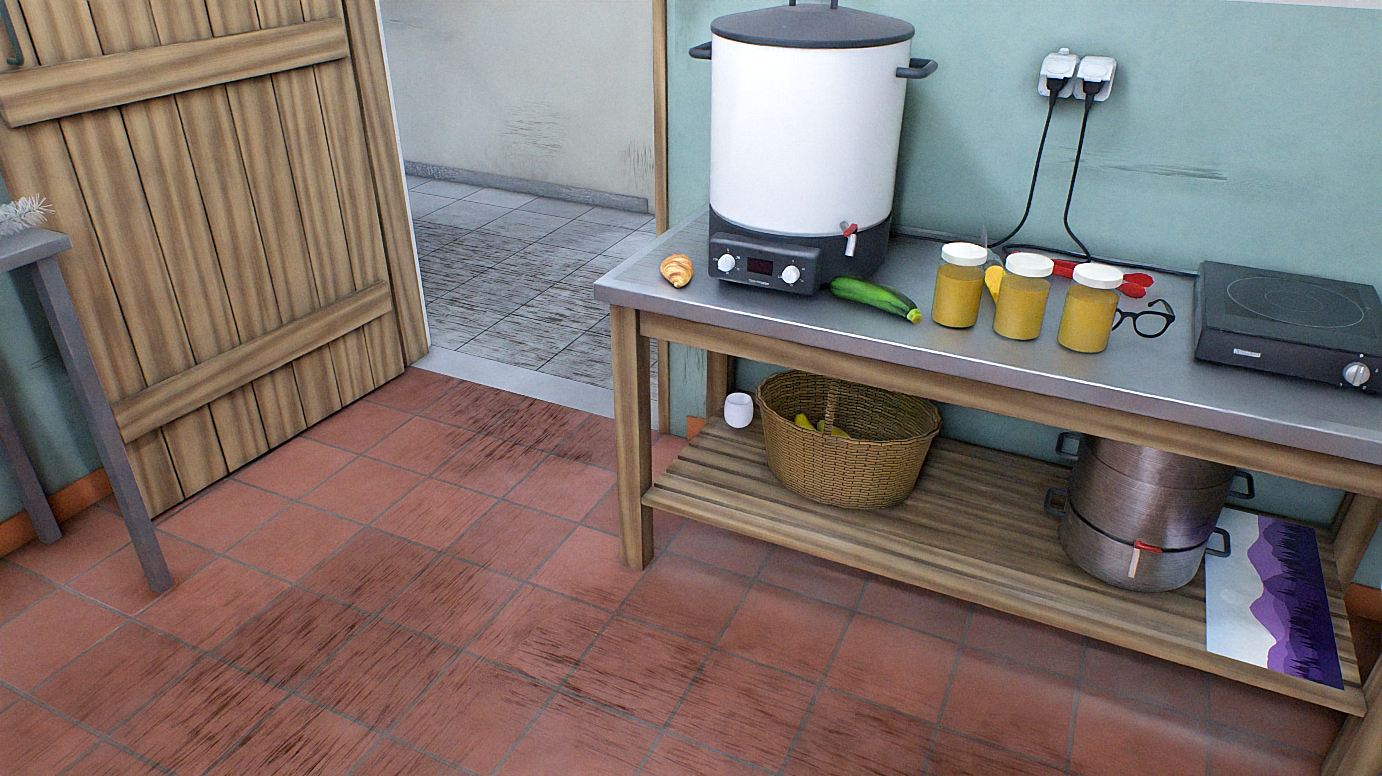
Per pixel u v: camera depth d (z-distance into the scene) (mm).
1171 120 1783
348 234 2645
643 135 4206
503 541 2271
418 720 1798
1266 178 1759
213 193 2246
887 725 1793
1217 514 1734
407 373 3009
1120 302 1742
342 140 2544
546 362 3080
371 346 2834
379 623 2025
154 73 2027
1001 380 1536
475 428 2721
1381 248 1730
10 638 1978
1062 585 1821
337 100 2496
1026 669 1919
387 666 1917
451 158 4743
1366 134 1660
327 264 2606
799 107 1596
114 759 1715
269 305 2469
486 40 4333
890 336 1612
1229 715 1817
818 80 1570
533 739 1760
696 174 2279
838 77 1570
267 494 2433
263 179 2357
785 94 1591
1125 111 1811
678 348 2547
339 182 2571
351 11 2506
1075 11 1769
